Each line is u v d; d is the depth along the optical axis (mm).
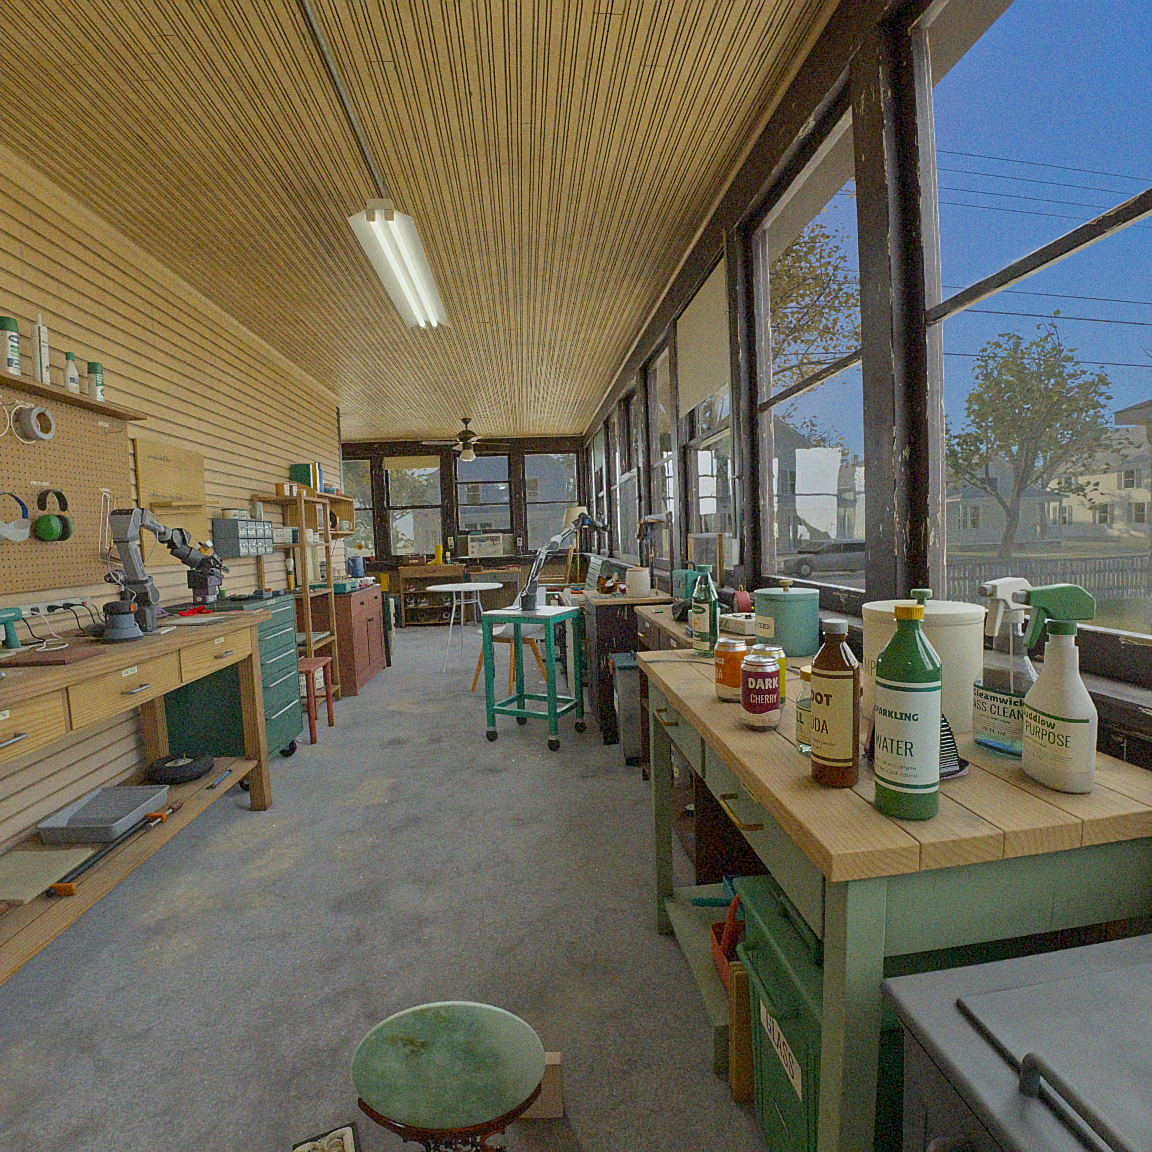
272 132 2004
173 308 3060
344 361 4723
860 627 1554
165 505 2796
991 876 686
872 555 1570
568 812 2578
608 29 1643
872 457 1547
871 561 1576
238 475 3754
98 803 2104
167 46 1591
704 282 2933
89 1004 1488
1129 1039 481
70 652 1639
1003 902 690
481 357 4790
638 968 1612
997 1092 455
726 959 1460
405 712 4186
